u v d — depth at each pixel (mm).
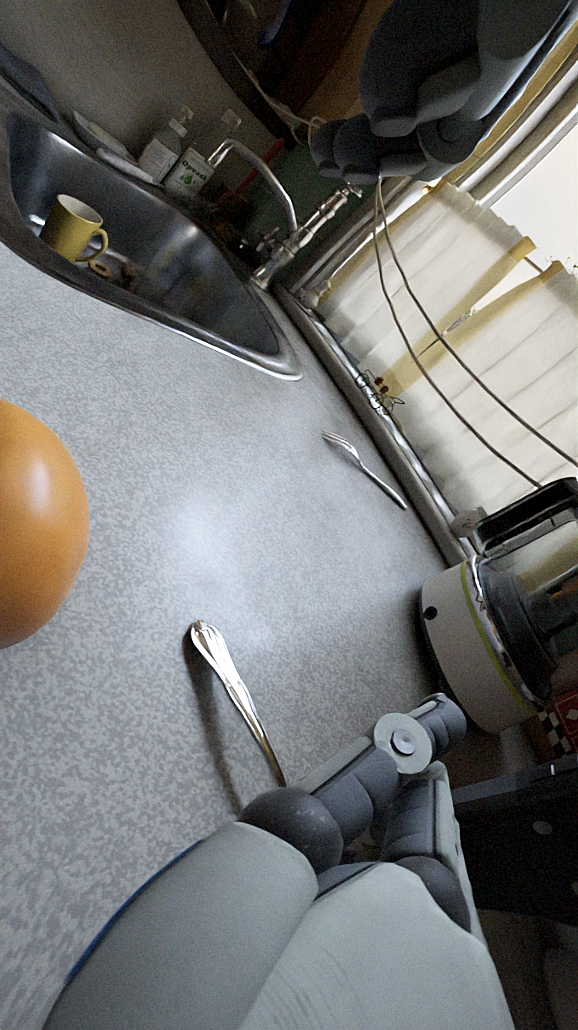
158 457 213
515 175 526
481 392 523
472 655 266
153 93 549
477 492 522
